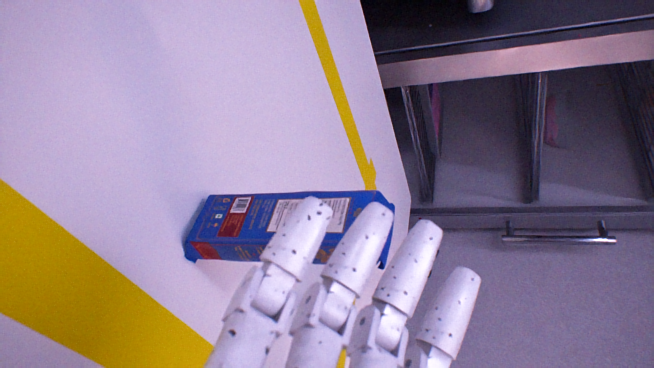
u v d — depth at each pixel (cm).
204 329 26.6
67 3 18.8
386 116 73.8
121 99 21.3
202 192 26.9
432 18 88.1
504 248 115.5
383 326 13.9
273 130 35.9
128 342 21.2
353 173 55.6
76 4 19.2
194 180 26.2
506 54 77.0
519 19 79.8
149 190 22.8
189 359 25.2
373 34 90.6
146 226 22.5
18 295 16.4
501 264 113.0
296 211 13.3
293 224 13.0
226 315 12.0
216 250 24.6
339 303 13.4
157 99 23.6
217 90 28.8
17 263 16.4
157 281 23.1
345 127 53.2
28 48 17.1
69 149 18.6
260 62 34.2
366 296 59.1
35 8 17.5
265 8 35.3
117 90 21.1
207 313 27.0
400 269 14.7
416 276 14.7
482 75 81.2
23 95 16.9
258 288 12.2
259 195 25.3
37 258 17.2
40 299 17.2
